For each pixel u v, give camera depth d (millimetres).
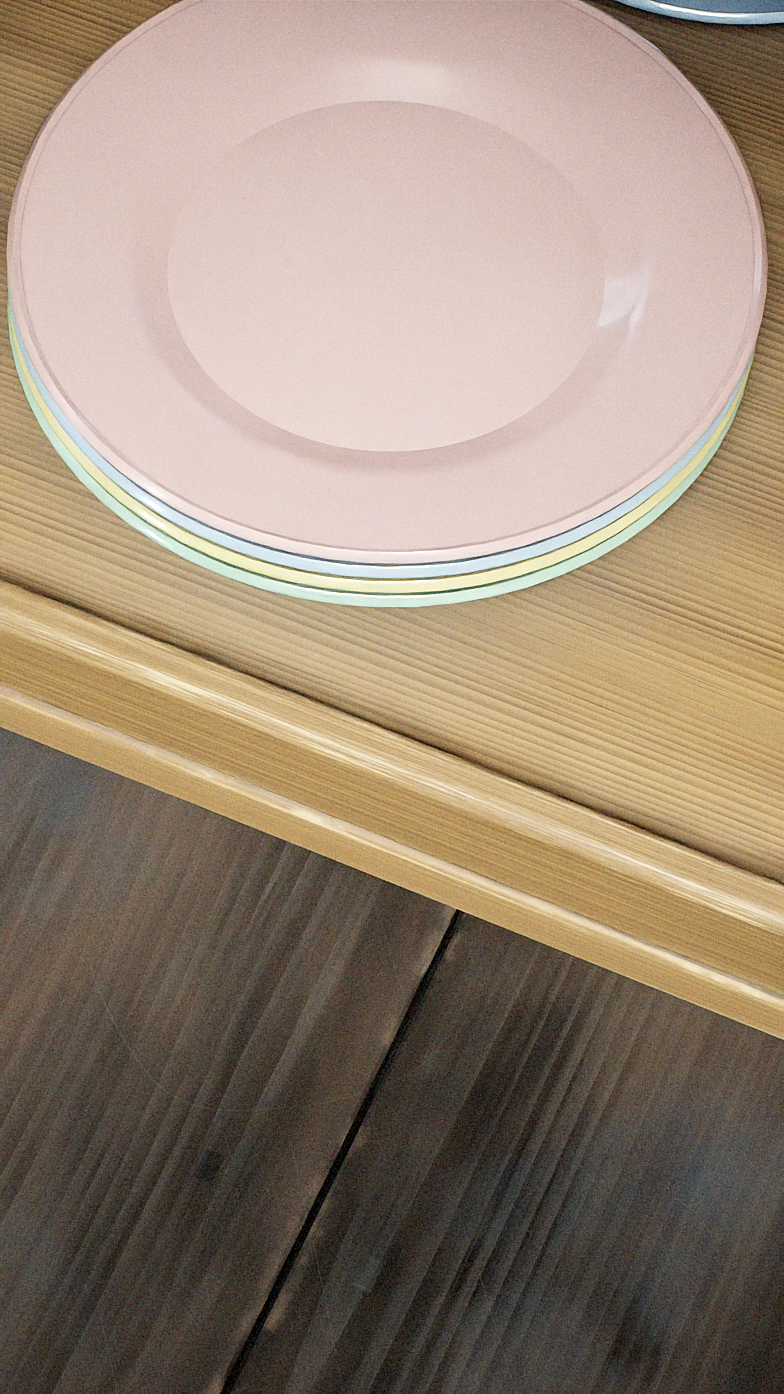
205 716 744
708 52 869
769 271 835
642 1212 921
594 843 723
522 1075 941
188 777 769
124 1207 922
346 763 735
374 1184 925
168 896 967
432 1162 928
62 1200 922
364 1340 904
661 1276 913
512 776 765
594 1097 938
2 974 955
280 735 738
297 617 785
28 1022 948
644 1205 922
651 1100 937
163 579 790
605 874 726
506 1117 935
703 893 718
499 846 736
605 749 769
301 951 959
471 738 770
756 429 812
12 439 809
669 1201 923
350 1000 952
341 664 779
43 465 805
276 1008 950
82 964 957
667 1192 924
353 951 959
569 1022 949
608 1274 913
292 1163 928
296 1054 944
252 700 739
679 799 763
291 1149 930
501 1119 935
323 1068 942
